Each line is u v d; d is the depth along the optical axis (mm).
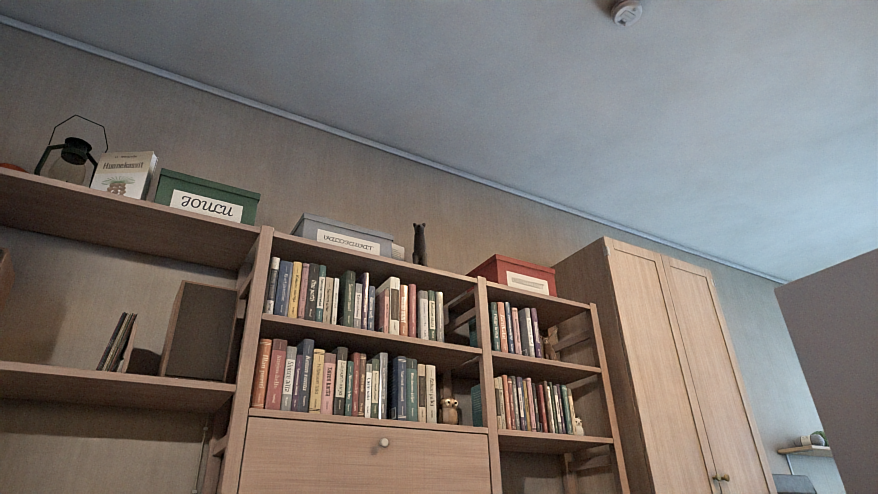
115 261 1769
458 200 2716
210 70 2172
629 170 2848
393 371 1829
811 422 3499
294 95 2305
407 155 2652
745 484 2294
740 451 2373
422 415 1769
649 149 2697
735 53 2170
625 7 1918
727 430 2390
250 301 1604
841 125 2576
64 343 1599
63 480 1462
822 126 2579
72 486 1466
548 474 2277
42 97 1878
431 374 1849
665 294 2588
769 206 3203
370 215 2390
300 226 1892
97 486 1494
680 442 2200
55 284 1653
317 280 1786
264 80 2226
